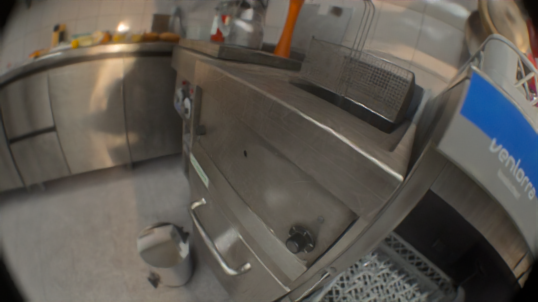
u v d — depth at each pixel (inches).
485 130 2.16
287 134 7.30
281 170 9.04
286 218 9.35
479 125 2.30
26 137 12.49
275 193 9.68
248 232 11.22
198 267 27.63
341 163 5.71
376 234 7.07
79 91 20.82
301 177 8.14
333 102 28.50
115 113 29.10
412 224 21.07
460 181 4.08
